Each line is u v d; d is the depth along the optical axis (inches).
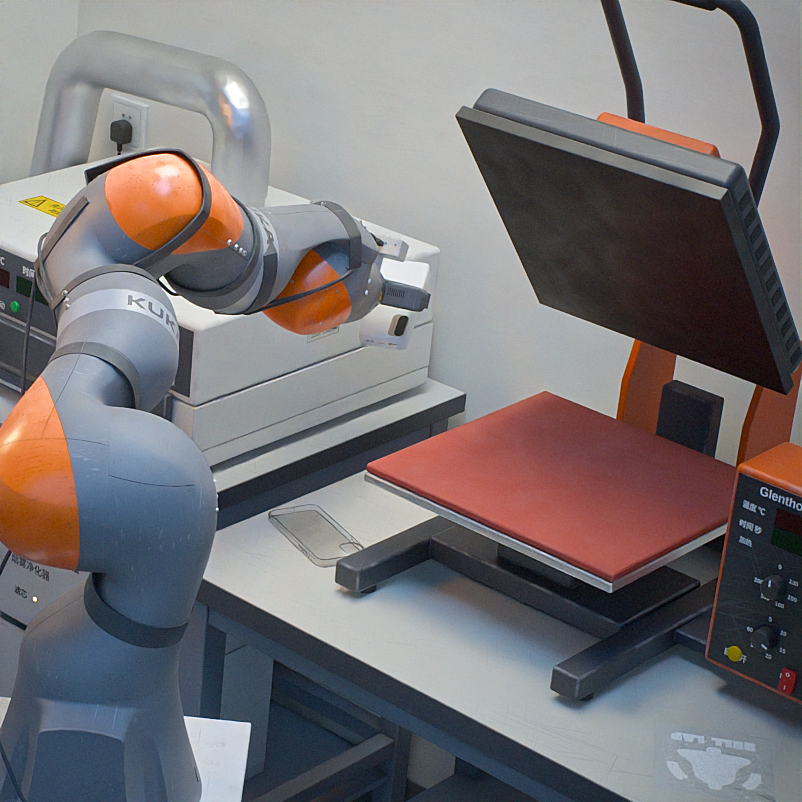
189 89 140.47
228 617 118.42
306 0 145.06
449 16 137.59
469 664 112.84
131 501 93.53
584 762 105.50
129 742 96.94
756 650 108.94
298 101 147.62
